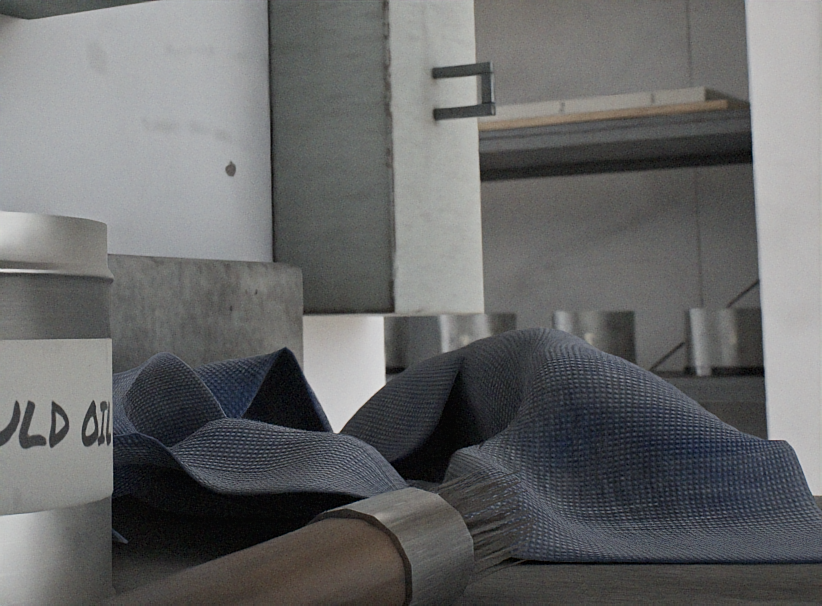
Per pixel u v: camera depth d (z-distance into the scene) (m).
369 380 0.740
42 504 0.295
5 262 0.294
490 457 0.444
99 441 0.315
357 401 0.729
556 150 2.486
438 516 0.299
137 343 0.555
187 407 0.482
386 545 0.280
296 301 0.640
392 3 0.664
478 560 0.309
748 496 0.426
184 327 0.578
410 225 0.662
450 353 0.545
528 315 2.824
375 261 0.653
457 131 0.704
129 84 0.610
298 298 0.642
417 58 0.678
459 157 0.703
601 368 0.455
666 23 2.733
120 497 0.543
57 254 0.305
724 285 2.642
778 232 1.641
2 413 0.290
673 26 2.726
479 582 0.355
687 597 0.331
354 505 0.289
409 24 0.675
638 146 2.447
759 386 2.087
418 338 2.936
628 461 0.433
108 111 0.598
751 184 2.632
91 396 0.312
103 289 0.323
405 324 2.549
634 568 0.373
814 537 0.407
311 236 0.671
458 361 0.529
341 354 0.721
